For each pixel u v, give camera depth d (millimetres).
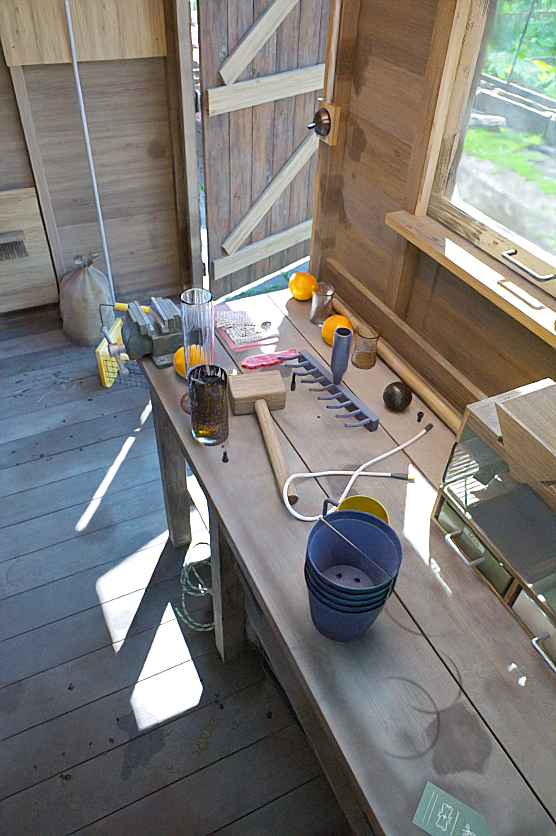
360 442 1239
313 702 864
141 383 2652
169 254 3134
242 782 1531
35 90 2423
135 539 2065
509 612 961
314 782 1536
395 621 946
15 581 1929
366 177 1542
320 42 2807
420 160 1274
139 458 2346
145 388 2658
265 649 1535
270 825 1464
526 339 1201
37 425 2460
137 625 1834
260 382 1275
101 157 2691
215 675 1730
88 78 2478
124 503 2180
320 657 898
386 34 1331
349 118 1540
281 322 1555
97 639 1796
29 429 2441
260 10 2485
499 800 768
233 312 1529
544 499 823
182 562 2004
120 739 1595
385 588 805
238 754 1578
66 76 2440
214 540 1396
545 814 758
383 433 1261
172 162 2830
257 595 995
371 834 828
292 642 914
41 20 2244
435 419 1300
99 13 2309
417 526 1085
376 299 1521
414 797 767
